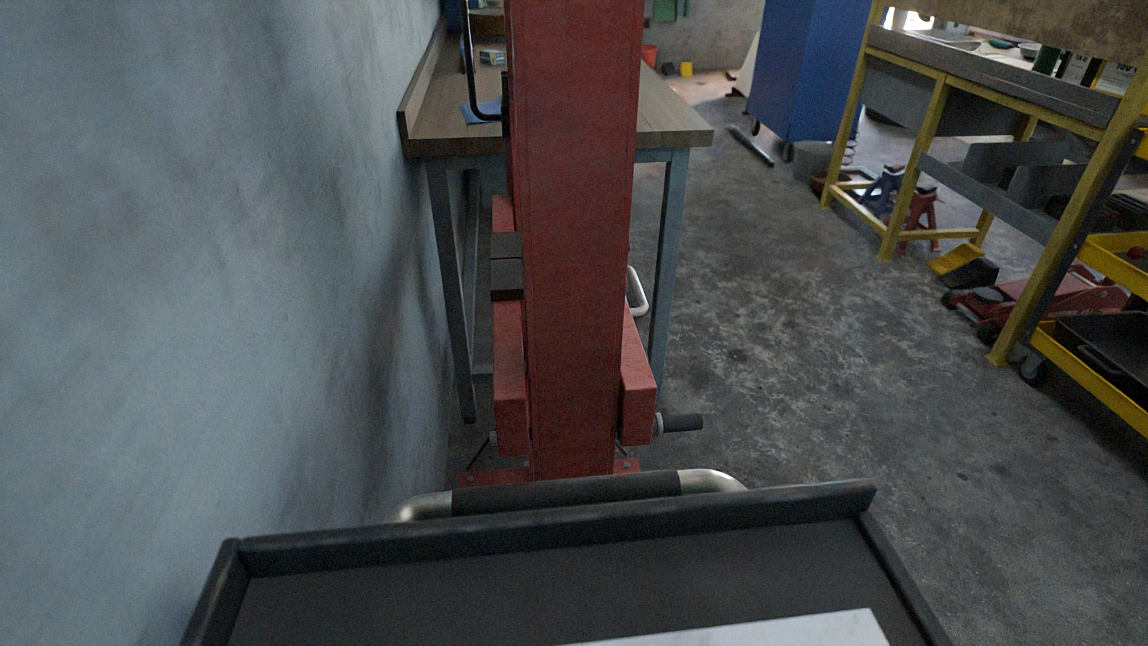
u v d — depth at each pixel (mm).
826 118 3487
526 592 368
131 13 353
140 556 332
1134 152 1546
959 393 1926
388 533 369
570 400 710
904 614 357
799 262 2645
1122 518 1523
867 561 387
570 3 463
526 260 592
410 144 1262
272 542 363
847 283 2497
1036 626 1289
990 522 1516
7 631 243
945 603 1334
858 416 1836
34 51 276
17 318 259
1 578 242
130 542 324
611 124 523
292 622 351
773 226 2947
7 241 256
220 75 463
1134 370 1788
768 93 3741
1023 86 1856
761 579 376
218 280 442
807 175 3400
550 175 544
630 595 367
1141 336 1872
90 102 314
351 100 866
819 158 3301
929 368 2032
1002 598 1343
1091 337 1900
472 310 1956
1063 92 1722
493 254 919
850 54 3286
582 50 485
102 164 321
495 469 1655
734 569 382
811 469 1659
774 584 374
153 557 343
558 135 523
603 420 736
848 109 2833
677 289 2449
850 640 344
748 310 2324
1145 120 1566
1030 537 1477
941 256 2623
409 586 371
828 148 3433
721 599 365
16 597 248
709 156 3788
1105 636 1270
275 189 562
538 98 503
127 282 336
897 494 1588
